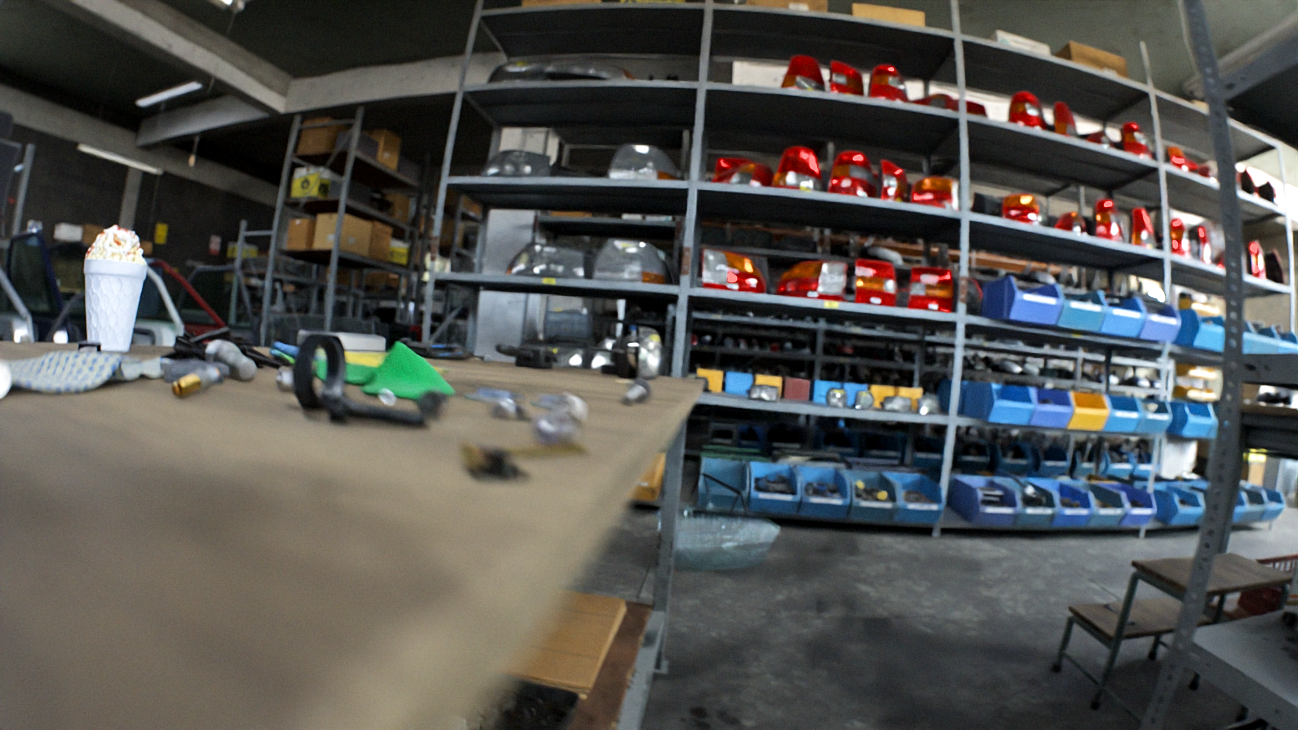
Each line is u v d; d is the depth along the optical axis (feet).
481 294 15.759
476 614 0.322
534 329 16.261
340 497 0.486
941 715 3.734
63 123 13.240
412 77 15.993
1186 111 8.510
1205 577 1.672
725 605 5.948
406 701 0.230
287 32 13.299
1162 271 9.606
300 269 18.855
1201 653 1.568
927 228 10.217
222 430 0.666
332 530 0.398
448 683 0.278
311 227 16.678
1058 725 3.341
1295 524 8.090
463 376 2.365
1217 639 1.602
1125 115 9.694
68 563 0.212
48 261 5.488
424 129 22.882
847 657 4.804
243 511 0.392
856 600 6.204
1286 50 1.157
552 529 0.499
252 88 14.711
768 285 10.728
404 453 0.722
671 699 4.011
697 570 6.986
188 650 0.191
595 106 10.460
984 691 4.030
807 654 4.867
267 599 0.266
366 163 17.566
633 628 4.066
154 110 17.233
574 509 0.576
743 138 15.051
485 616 0.335
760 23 9.668
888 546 8.366
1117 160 8.836
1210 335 7.751
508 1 12.936
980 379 22.234
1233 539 7.695
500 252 15.695
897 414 8.934
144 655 0.172
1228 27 7.523
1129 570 6.763
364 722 0.194
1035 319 8.305
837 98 8.975
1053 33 10.830
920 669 4.518
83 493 0.316
